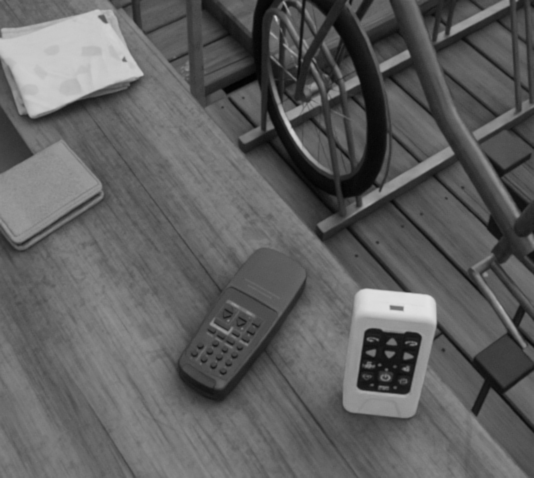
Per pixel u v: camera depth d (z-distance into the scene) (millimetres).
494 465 781
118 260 922
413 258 2082
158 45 2572
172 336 863
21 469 774
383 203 2179
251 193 984
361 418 809
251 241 940
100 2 1205
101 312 880
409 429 802
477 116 2396
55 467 775
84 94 1059
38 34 1138
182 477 771
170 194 982
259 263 894
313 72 1982
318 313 882
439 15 2487
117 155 1020
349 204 2188
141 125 1052
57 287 899
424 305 717
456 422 807
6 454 782
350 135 2056
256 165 2268
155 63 1125
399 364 756
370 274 2049
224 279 908
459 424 806
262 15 2111
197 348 830
